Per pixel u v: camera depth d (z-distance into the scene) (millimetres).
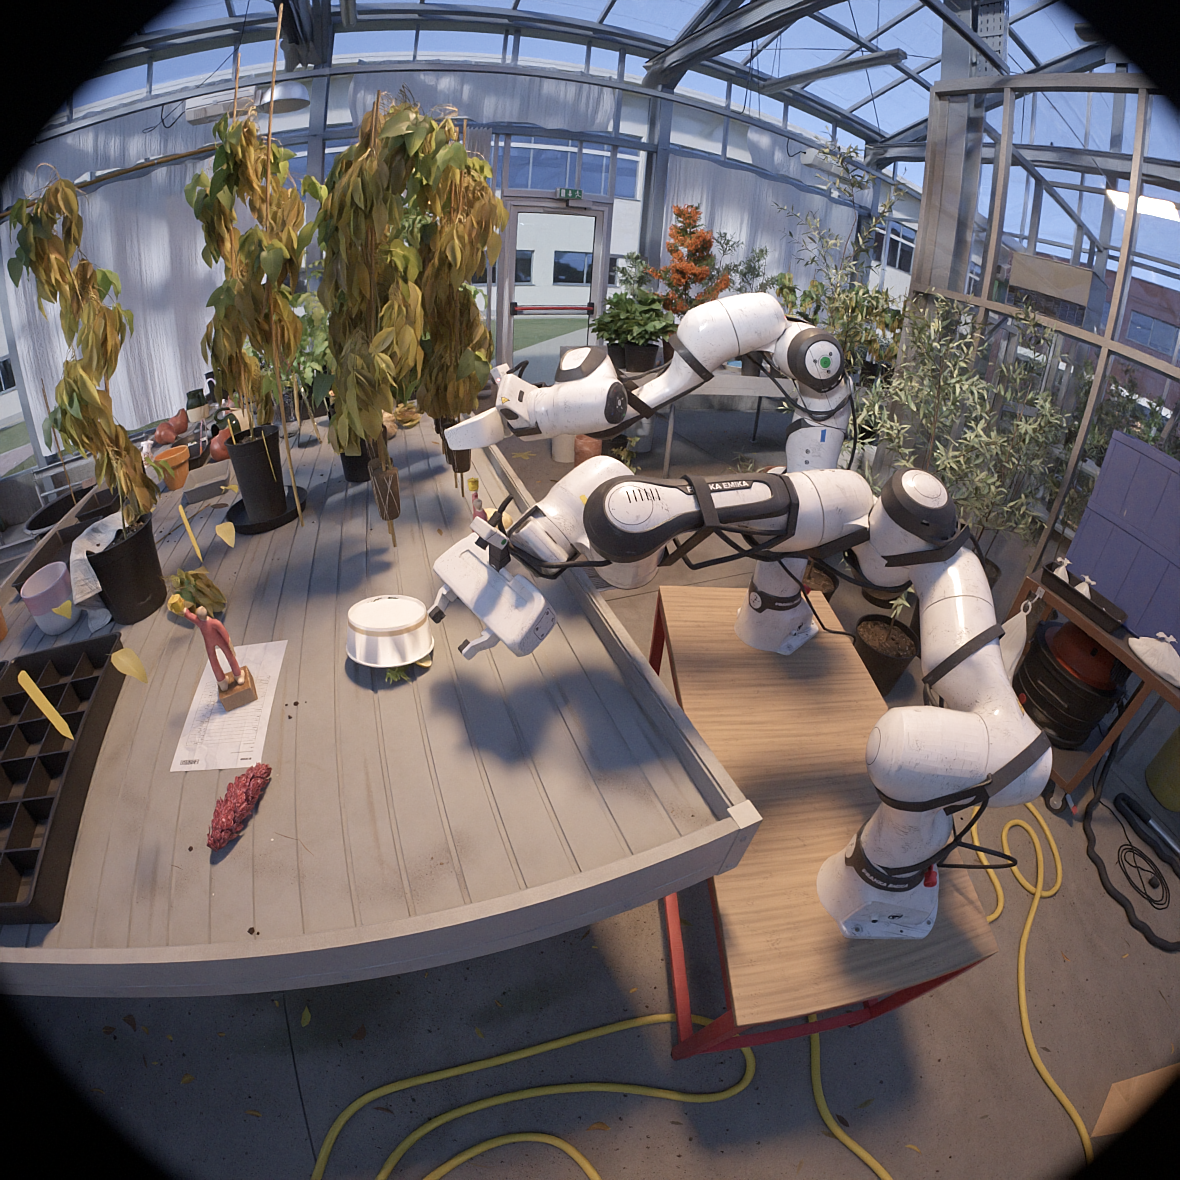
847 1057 797
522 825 576
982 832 1317
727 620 1261
